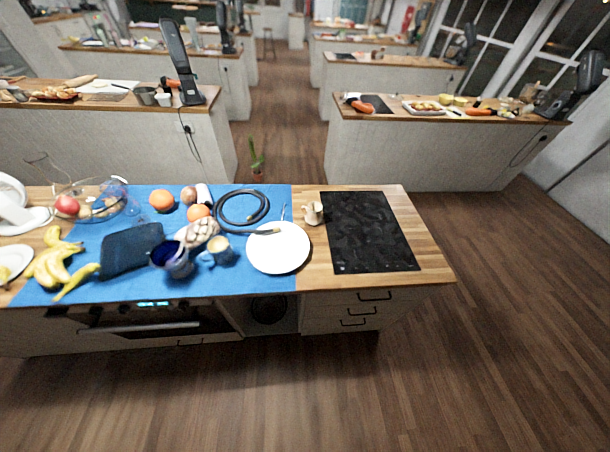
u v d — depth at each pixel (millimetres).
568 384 1402
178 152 2040
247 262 824
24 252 780
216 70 3117
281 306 1496
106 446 1097
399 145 2130
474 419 1256
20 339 989
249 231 873
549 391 1370
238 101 3464
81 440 1105
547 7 2786
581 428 1258
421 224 1020
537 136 2143
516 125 2064
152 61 2976
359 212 1043
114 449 1091
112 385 1258
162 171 2189
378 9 7316
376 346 1482
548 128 2119
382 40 4788
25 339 995
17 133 1788
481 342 1541
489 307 1721
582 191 2458
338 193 1129
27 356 1252
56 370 1288
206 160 2132
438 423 1234
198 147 2017
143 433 1135
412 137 2073
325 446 1145
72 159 2007
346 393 1300
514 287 1856
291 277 794
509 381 1393
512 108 2230
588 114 2434
